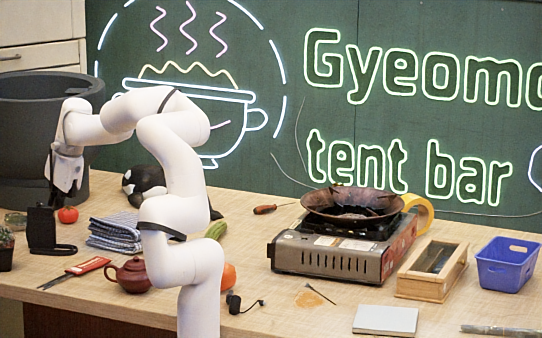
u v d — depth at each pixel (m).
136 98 2.857
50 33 4.076
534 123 4.120
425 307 2.991
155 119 2.772
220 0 4.465
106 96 4.765
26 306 3.498
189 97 4.620
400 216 3.341
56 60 4.112
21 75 3.821
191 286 2.789
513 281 3.056
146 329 3.351
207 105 4.598
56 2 4.062
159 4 4.569
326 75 4.364
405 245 3.298
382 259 3.074
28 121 3.504
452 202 4.309
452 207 4.314
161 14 4.576
